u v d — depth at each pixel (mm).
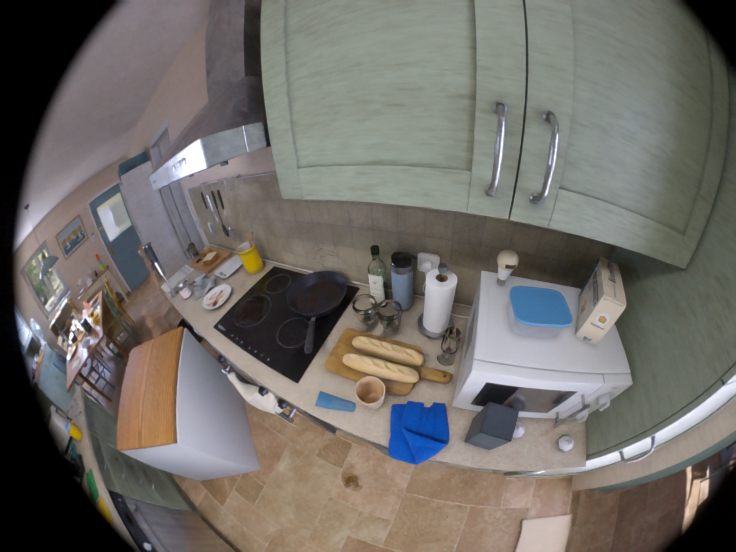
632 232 239
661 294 276
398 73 247
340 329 814
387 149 330
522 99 213
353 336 768
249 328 788
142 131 963
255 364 660
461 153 298
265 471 848
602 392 327
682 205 159
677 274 225
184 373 712
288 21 201
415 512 733
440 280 685
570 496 581
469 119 263
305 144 364
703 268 141
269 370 648
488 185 304
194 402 673
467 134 278
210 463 560
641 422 207
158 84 576
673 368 178
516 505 665
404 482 903
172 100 672
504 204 314
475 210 337
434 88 249
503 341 447
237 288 1003
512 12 132
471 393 465
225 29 242
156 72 426
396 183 354
